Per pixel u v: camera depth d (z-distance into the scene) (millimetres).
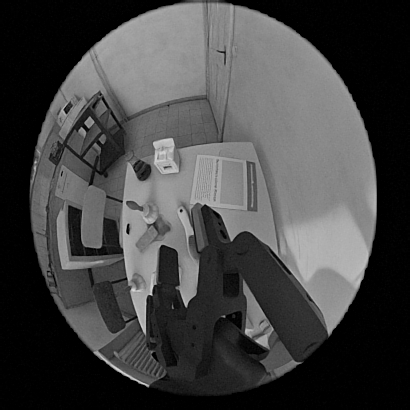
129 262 384
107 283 413
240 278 51
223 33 282
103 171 1211
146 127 1588
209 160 484
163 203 447
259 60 226
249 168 469
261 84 313
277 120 316
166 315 53
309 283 188
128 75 863
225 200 437
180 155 502
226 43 352
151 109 1709
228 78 601
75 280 494
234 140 889
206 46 727
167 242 407
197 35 530
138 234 416
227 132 1045
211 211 75
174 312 59
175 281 87
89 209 447
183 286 361
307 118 170
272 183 456
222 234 68
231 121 856
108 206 1248
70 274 438
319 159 173
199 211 79
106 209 1238
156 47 596
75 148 794
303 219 269
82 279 657
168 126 1547
